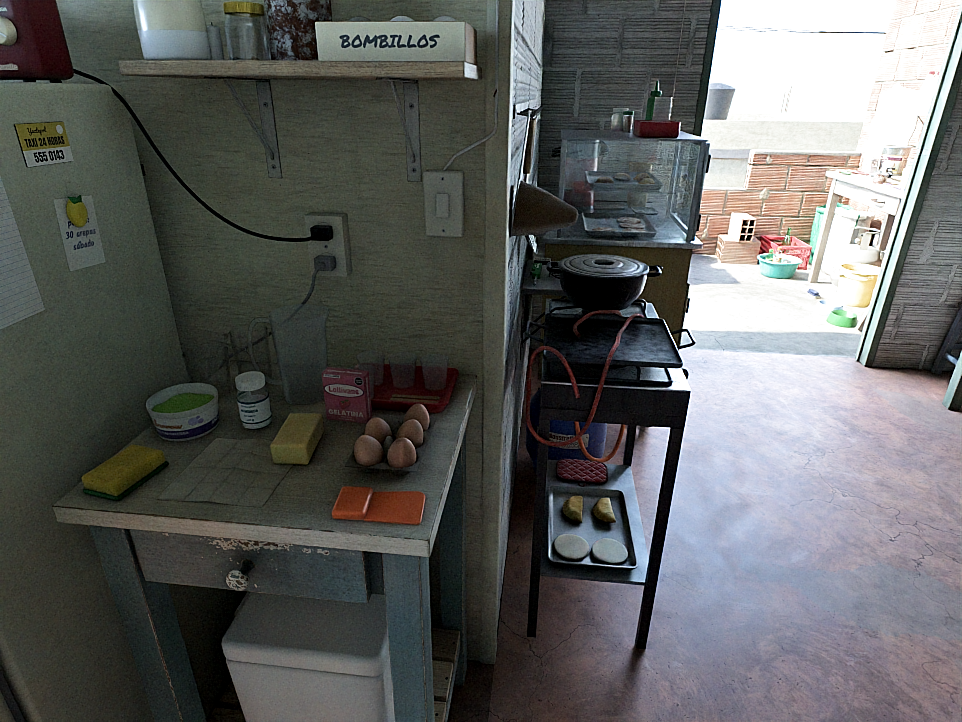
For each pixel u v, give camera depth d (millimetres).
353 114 1015
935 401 2879
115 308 981
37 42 835
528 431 2230
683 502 2148
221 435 972
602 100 2856
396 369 1168
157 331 1091
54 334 862
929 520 2070
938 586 1789
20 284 801
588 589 1768
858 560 1887
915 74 4303
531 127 1241
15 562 818
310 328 1196
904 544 1957
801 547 1939
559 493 1846
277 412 1044
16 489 813
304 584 828
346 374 981
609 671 1517
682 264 2135
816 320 3905
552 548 1621
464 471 1235
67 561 910
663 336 1408
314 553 801
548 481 1906
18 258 796
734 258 5183
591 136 2045
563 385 1284
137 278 1030
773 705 1436
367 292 1149
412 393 1105
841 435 2582
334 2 948
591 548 1624
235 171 1082
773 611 1697
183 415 931
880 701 1448
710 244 5450
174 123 1058
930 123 2788
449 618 1380
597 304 1542
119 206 977
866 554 1912
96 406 951
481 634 1492
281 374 1184
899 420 2706
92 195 918
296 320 1192
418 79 925
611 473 1949
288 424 934
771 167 5124
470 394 1112
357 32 812
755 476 2299
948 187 2831
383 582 834
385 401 1032
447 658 1326
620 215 2483
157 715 1017
